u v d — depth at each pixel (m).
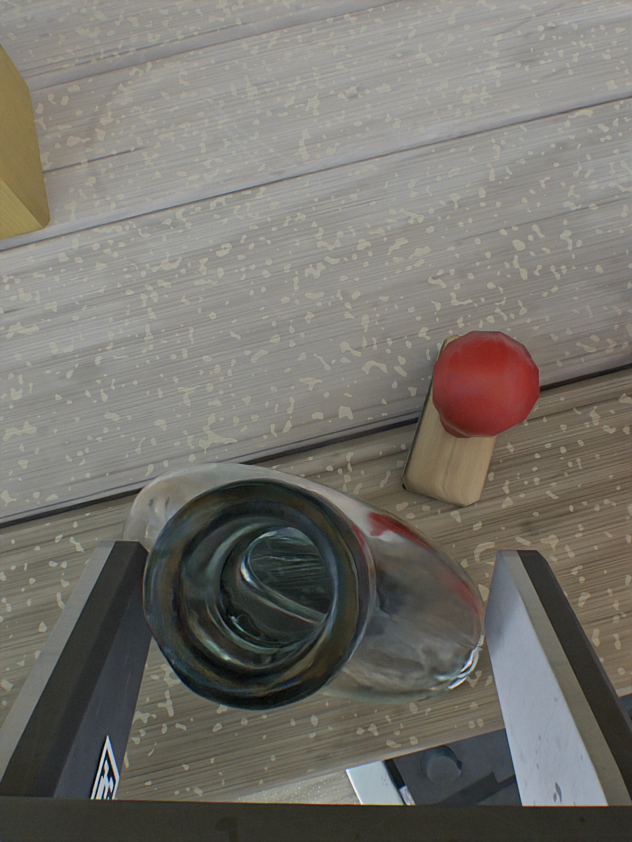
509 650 0.122
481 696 0.233
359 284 0.267
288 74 0.289
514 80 0.285
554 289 0.264
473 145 0.279
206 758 0.232
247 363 0.262
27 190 0.255
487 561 0.243
